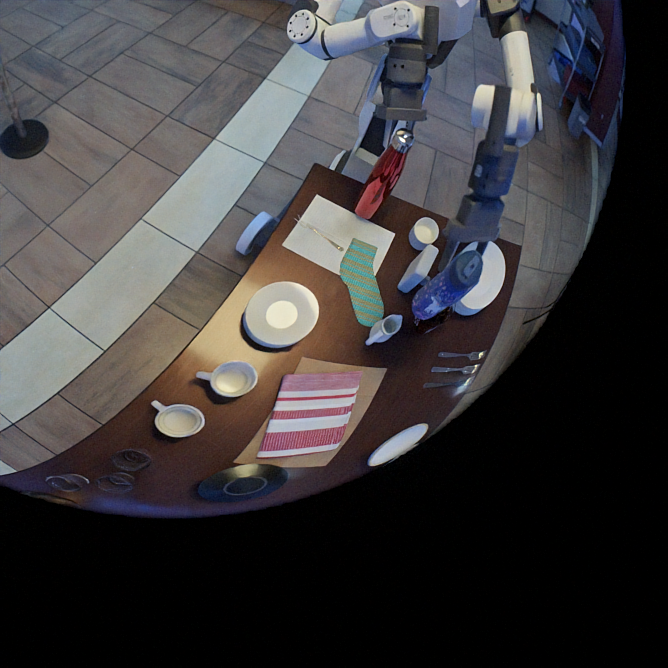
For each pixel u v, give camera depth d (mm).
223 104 2327
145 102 2356
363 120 1045
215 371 509
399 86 690
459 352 415
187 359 579
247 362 563
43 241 1610
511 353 473
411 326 545
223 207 1766
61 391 1009
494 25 646
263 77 2514
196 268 1515
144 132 2165
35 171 1940
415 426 233
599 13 1363
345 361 523
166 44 2825
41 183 1880
